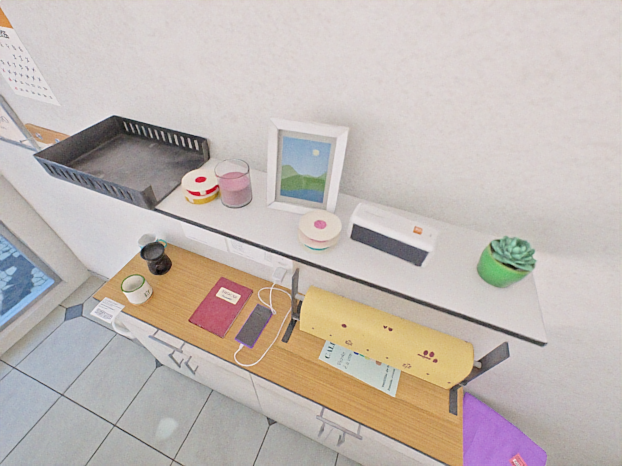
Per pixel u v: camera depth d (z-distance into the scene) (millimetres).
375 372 953
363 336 849
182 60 658
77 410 1629
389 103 549
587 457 1179
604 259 594
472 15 422
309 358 983
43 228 1821
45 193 1503
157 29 630
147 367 1793
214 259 1270
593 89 427
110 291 1150
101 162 799
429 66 484
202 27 589
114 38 690
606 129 452
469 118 513
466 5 417
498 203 598
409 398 906
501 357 713
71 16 695
